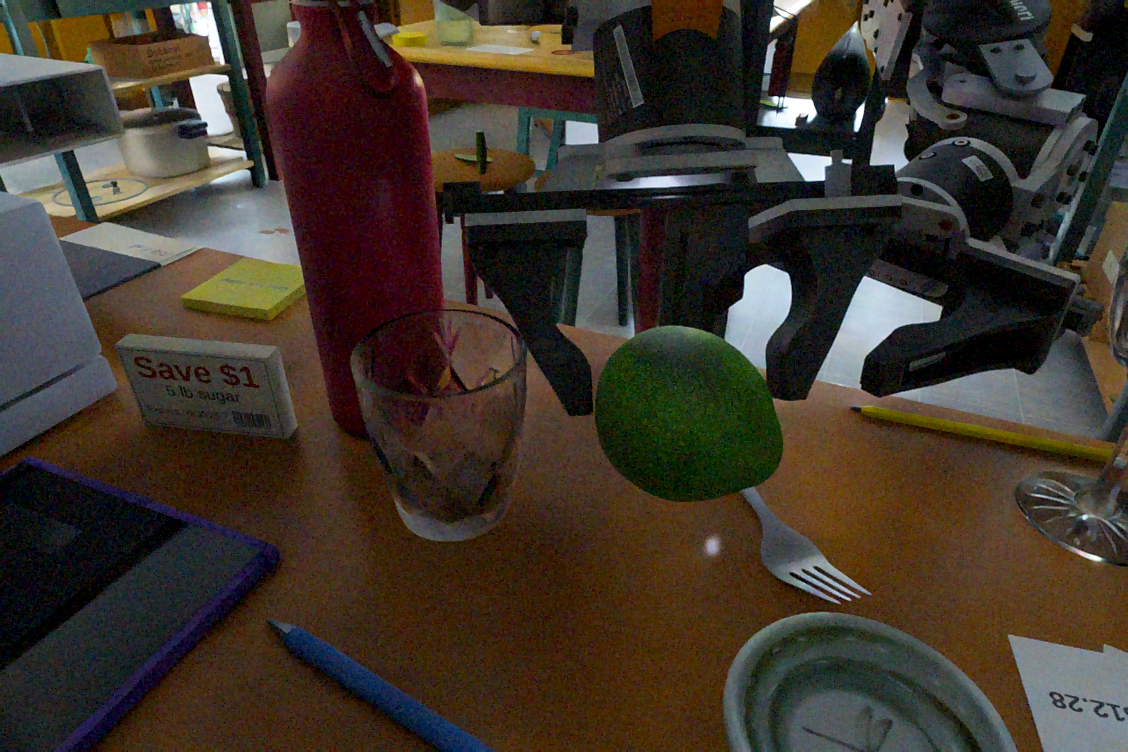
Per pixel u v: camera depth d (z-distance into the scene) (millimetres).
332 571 329
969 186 329
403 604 313
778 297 2232
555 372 266
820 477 386
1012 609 313
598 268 2406
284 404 403
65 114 450
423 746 260
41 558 321
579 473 387
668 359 245
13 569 316
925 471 390
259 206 2893
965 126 377
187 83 3131
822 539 347
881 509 365
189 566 318
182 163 2813
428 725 258
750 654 267
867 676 274
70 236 657
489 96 1600
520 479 383
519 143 2680
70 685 269
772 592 320
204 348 389
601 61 262
